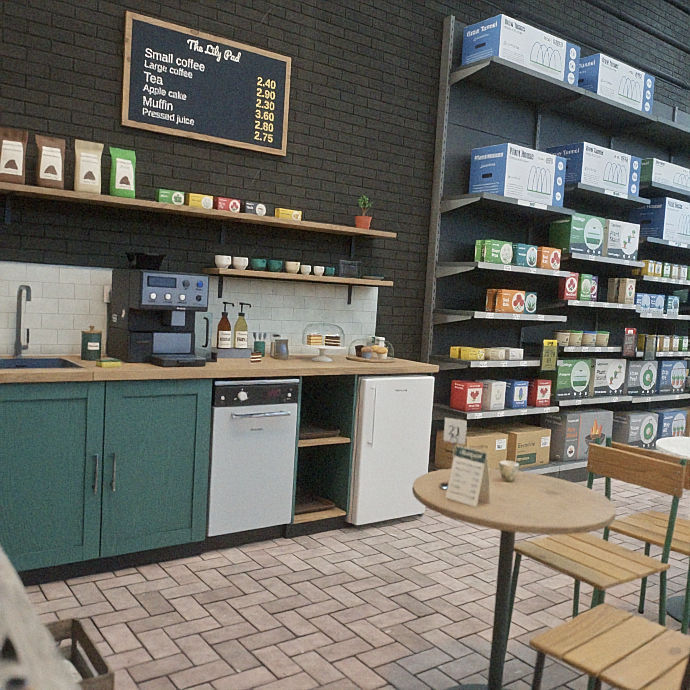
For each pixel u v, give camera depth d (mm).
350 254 4358
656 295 5807
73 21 3278
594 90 4982
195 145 3699
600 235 5213
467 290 4944
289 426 3516
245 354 3803
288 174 4051
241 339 3790
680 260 6609
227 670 2353
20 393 2743
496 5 4791
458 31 4656
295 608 2853
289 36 3966
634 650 1732
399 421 3897
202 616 2727
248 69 3807
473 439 4563
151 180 3578
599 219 5189
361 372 3722
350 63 4230
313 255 4208
